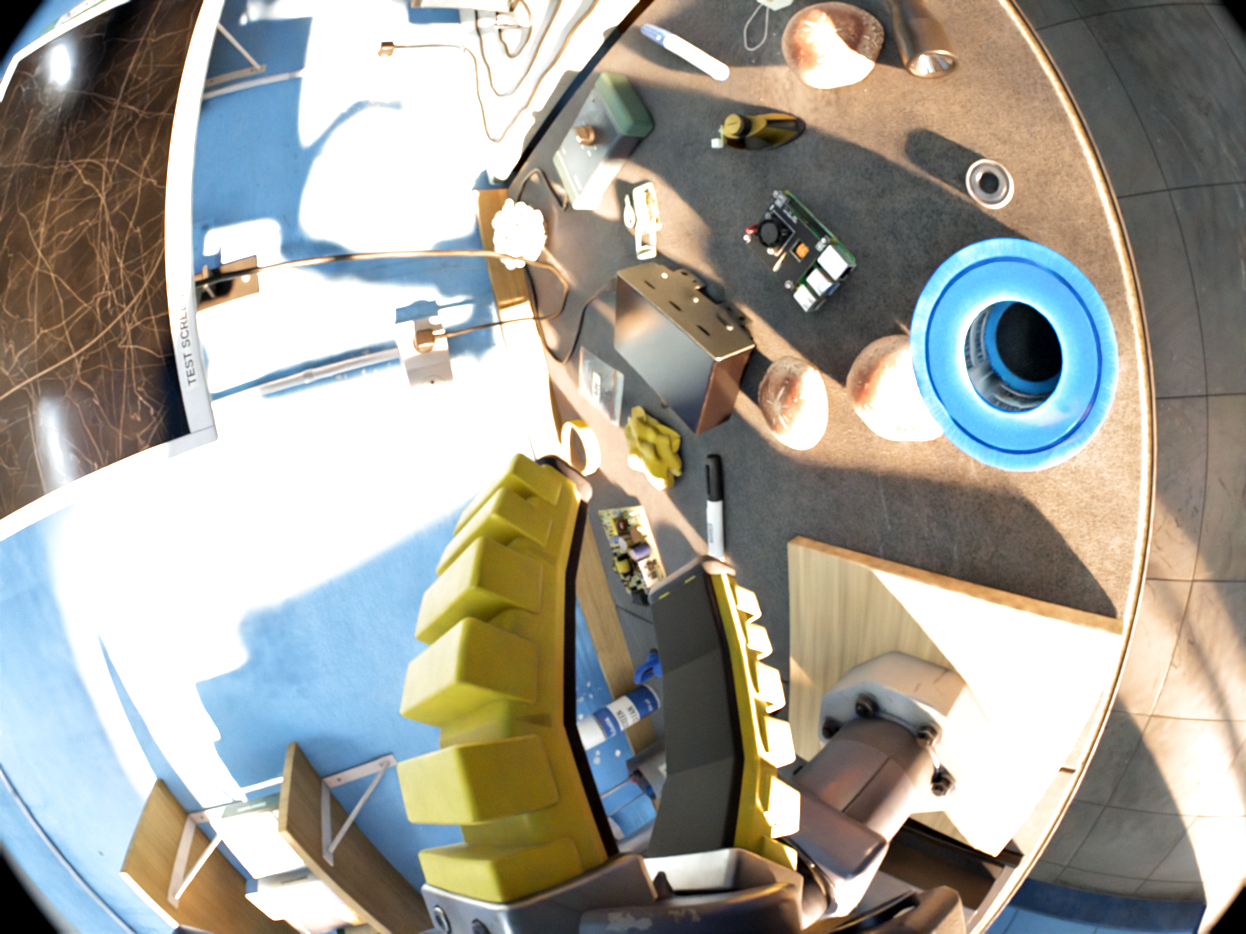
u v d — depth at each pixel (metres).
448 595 0.064
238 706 0.485
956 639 0.277
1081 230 0.153
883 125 0.230
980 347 0.221
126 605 0.388
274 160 0.518
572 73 0.472
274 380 0.557
